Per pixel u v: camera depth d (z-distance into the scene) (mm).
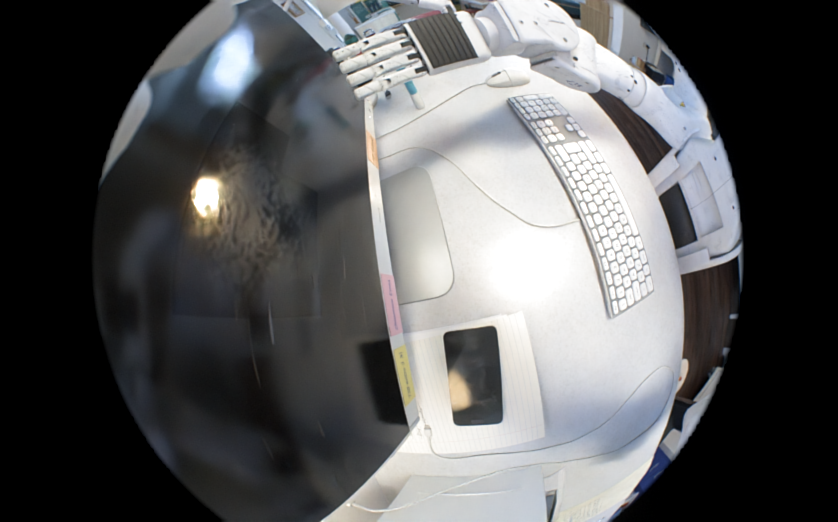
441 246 295
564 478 129
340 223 172
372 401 140
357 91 160
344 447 92
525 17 77
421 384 257
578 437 156
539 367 219
